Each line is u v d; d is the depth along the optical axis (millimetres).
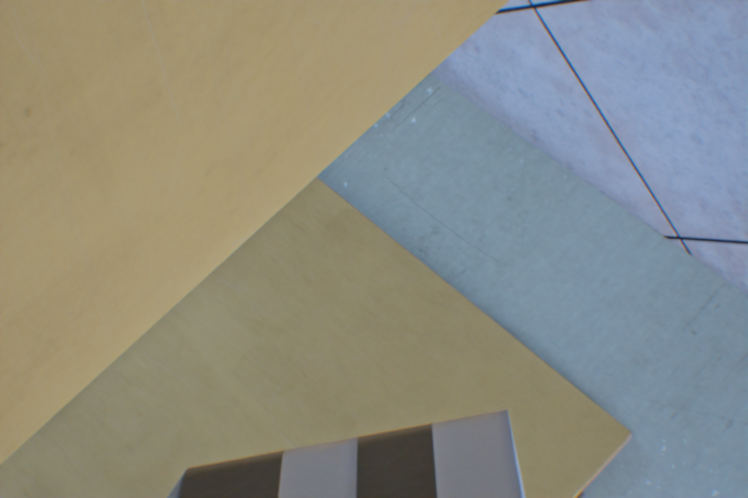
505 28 1610
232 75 538
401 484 57
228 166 573
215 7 506
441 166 1735
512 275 1659
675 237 1658
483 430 59
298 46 560
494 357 1566
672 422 1561
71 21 455
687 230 1626
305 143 607
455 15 640
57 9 447
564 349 1610
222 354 1572
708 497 1518
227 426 1536
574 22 1508
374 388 1552
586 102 1595
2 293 511
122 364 1568
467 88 1763
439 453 58
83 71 473
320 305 1596
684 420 1561
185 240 581
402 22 609
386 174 1735
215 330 1584
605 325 1621
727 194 1522
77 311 553
